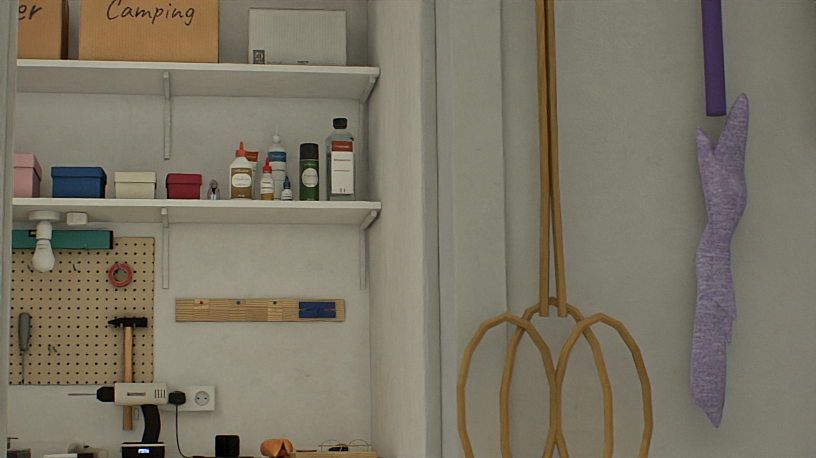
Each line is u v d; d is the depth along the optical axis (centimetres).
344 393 392.7
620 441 120.3
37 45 365.4
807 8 128.5
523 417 119.3
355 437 391.5
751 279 124.1
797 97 127.1
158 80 379.7
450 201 121.2
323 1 407.3
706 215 124.3
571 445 119.6
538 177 122.4
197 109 397.5
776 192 125.6
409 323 321.7
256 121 399.5
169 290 389.4
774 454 122.2
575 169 123.0
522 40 123.9
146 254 388.6
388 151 359.8
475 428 117.6
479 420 117.7
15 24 244.0
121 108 394.3
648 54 125.5
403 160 333.2
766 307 123.9
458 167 120.4
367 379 394.2
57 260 384.7
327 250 397.5
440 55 126.9
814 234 125.6
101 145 392.0
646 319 122.1
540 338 117.2
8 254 238.4
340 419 391.6
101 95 393.9
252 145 398.4
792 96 127.1
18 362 379.4
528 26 124.2
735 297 123.6
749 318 123.6
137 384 371.9
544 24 121.4
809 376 123.7
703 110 125.6
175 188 370.7
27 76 373.1
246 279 393.0
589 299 121.6
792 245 125.1
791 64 127.5
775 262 124.6
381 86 374.9
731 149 122.6
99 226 388.9
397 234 342.3
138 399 370.7
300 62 376.5
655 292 122.6
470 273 119.3
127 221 388.0
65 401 381.1
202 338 388.9
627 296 122.2
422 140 129.0
